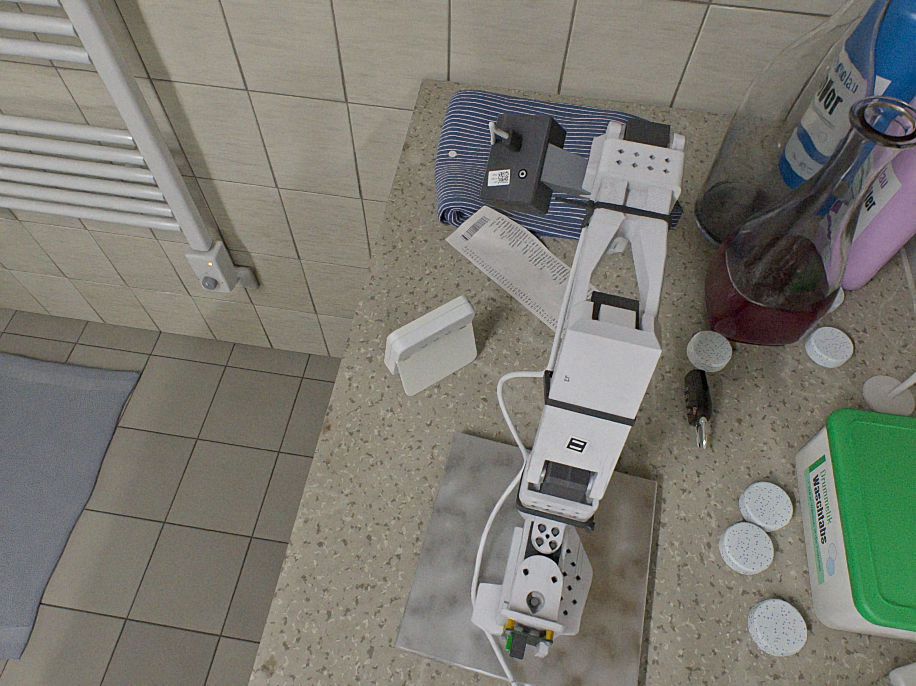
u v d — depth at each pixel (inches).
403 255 27.99
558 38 31.61
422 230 28.74
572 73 33.11
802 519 22.30
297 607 20.53
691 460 23.34
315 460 23.08
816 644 20.25
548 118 18.15
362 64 34.64
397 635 19.56
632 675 19.08
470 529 21.22
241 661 50.57
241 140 40.93
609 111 32.05
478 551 20.25
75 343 65.28
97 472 57.92
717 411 24.38
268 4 32.49
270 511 56.72
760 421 24.20
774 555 21.65
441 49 33.12
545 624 16.86
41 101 40.76
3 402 61.41
